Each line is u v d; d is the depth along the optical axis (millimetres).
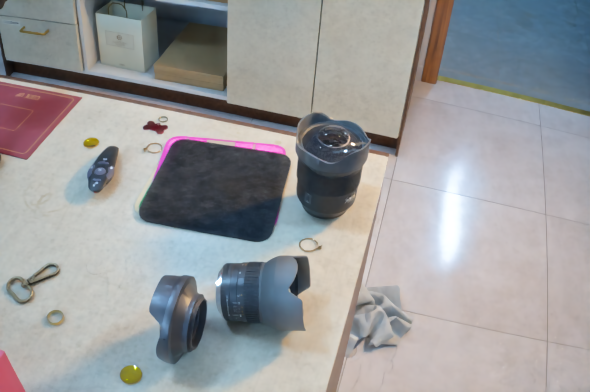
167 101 2668
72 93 1082
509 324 1900
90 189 876
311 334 743
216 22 2960
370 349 1812
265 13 2215
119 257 811
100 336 718
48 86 1096
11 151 952
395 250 2112
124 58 2611
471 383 1736
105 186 887
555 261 2112
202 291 780
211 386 681
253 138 1014
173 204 884
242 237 848
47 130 996
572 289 2018
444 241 2156
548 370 1772
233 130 1027
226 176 935
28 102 1052
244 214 879
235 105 2592
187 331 652
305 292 790
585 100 2929
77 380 670
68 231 838
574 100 2918
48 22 2480
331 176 813
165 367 695
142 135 1003
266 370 702
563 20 3615
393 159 2471
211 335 733
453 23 3410
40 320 725
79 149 968
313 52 2269
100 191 901
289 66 2334
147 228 853
